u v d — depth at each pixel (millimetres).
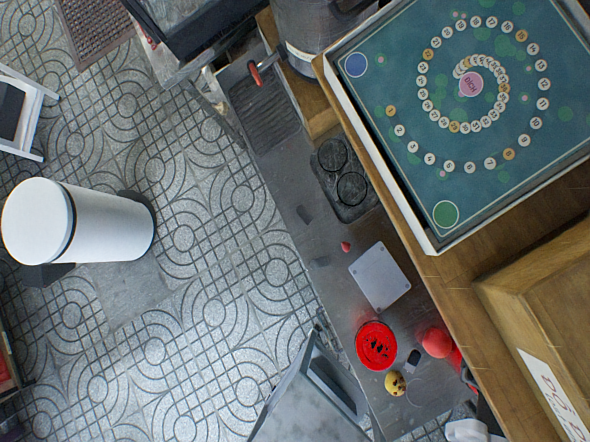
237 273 1711
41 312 1892
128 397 1764
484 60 354
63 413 1821
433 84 362
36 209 1240
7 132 1788
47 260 1234
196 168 1794
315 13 520
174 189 1808
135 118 1881
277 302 1665
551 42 345
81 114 1944
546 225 366
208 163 1784
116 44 1933
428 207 353
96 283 1846
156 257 1796
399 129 364
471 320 371
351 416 1262
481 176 346
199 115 1815
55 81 1992
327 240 851
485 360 366
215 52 1001
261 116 884
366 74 375
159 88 1869
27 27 2055
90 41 1964
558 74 341
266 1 952
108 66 1937
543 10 348
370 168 403
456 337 374
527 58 347
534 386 343
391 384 779
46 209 1233
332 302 838
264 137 879
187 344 1729
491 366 365
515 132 344
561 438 345
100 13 1964
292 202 875
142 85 1889
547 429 352
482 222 347
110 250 1509
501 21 354
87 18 1979
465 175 349
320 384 1291
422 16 369
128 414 1757
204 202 1772
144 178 1844
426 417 782
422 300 802
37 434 1838
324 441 969
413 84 365
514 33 351
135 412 1751
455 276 378
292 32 593
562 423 321
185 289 1754
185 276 1759
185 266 1763
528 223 369
